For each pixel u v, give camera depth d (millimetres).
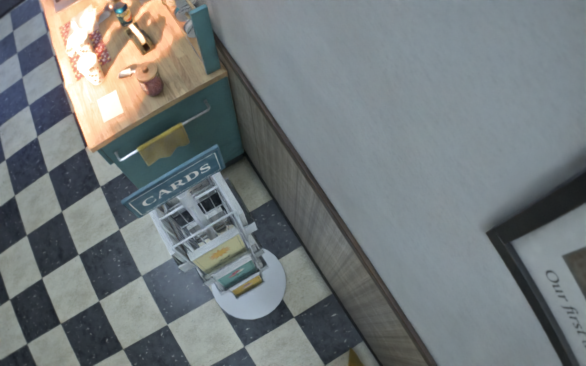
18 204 2349
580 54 281
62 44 1663
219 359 2107
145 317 2165
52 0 1763
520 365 650
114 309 2172
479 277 660
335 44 705
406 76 564
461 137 521
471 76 438
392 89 619
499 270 588
